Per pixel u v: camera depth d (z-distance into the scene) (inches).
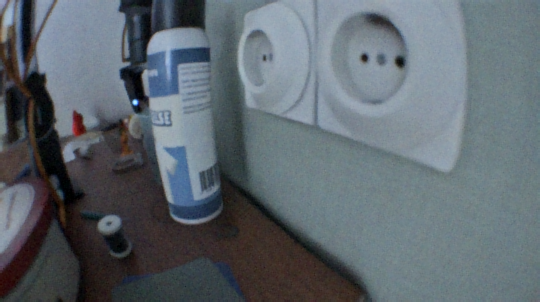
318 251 7.39
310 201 7.25
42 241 2.69
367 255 5.55
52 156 6.96
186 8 5.69
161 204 9.04
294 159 7.50
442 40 2.28
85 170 11.79
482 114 2.56
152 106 6.66
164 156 7.09
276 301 4.96
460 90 2.43
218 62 10.89
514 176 1.97
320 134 6.29
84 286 4.03
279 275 5.83
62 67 18.43
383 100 3.74
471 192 2.95
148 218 8.03
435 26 2.28
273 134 8.20
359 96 3.89
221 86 11.11
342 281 5.43
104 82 23.62
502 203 2.24
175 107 6.48
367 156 5.12
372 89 3.88
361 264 5.78
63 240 4.02
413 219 4.25
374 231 5.27
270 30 5.06
